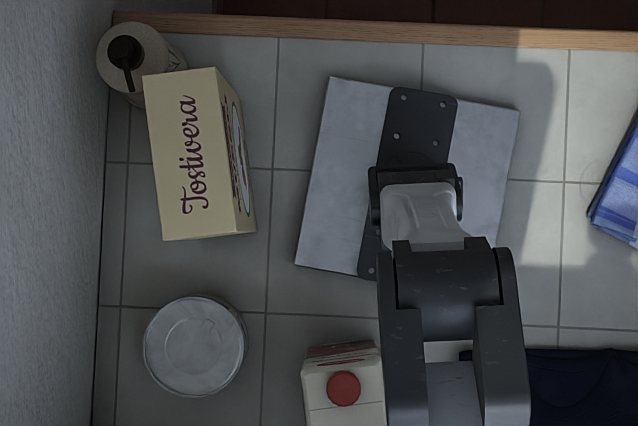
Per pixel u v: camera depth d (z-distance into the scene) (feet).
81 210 3.473
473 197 3.680
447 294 2.366
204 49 3.761
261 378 3.726
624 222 3.647
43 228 3.045
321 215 3.689
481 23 6.703
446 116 3.656
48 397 3.184
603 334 3.706
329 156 3.694
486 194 3.679
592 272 3.713
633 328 3.705
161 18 3.761
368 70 3.748
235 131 3.384
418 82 3.743
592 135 3.726
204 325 3.545
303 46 3.754
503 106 3.735
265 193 3.743
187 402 3.729
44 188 3.036
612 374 3.666
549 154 3.727
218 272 3.739
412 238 2.604
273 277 3.735
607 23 6.688
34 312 2.995
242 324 3.650
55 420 3.277
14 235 2.781
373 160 3.690
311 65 3.752
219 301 3.626
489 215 3.677
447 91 3.740
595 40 3.728
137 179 3.754
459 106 3.689
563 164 3.725
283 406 3.722
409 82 3.743
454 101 3.657
